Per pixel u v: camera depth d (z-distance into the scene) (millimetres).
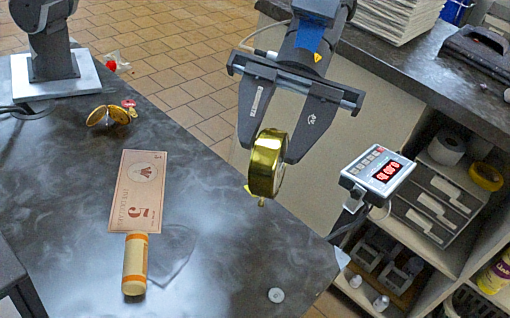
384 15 1082
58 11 580
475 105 946
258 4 1203
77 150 556
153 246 465
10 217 450
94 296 405
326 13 325
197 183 557
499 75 1099
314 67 380
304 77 391
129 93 683
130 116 636
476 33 1286
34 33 566
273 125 1416
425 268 1709
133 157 568
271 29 1232
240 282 454
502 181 1135
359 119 1159
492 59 1116
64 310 386
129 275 404
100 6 3282
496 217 1251
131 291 410
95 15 3137
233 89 2721
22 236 436
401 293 1544
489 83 1080
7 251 305
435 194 1187
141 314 402
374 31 1128
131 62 2706
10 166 507
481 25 4038
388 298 1477
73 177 518
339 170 1299
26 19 552
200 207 525
